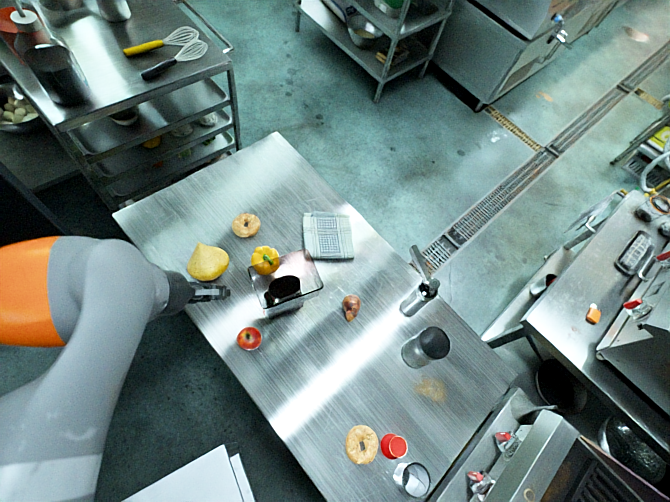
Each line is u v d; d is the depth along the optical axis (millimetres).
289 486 1507
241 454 1529
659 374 1122
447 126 2670
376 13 2279
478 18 2399
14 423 333
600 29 3672
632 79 3368
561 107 3003
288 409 995
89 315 377
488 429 1063
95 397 377
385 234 2149
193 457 1497
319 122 2468
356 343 1109
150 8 1332
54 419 348
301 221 1272
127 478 1433
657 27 3864
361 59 2530
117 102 1118
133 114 1332
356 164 2356
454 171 2477
